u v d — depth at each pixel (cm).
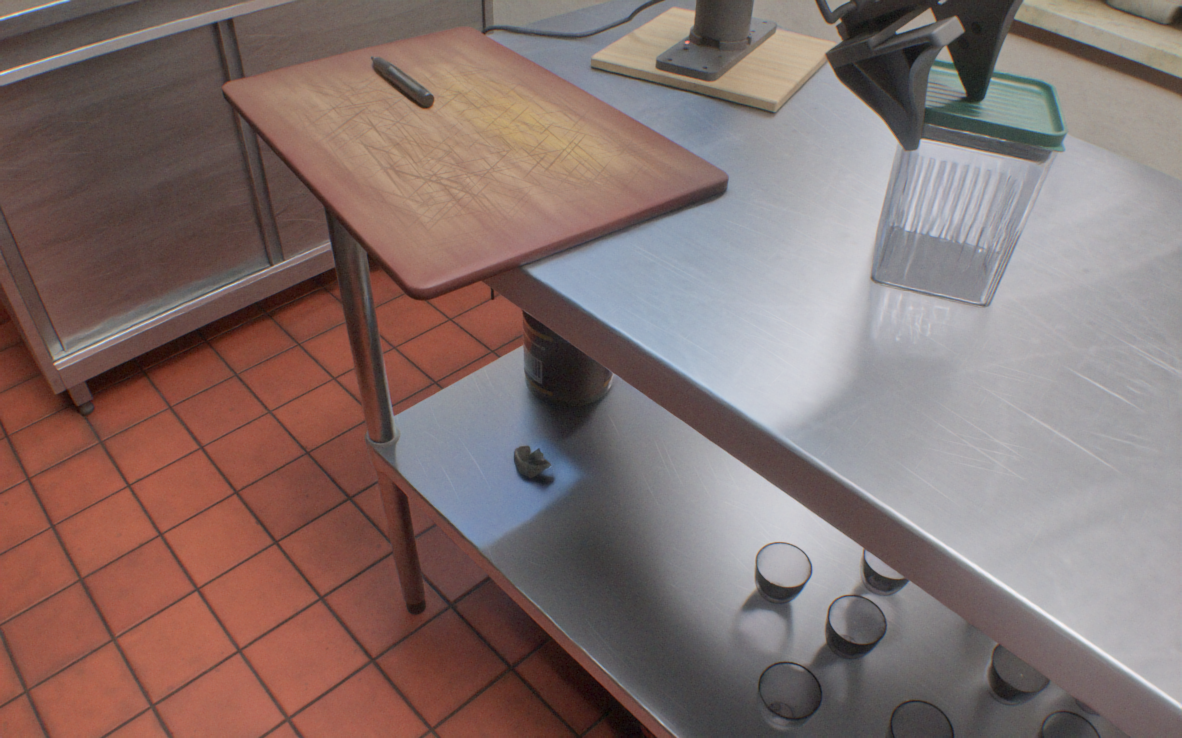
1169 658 38.4
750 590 98.2
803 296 60.0
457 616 142.7
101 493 160.0
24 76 130.9
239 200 175.8
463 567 150.2
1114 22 127.5
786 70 88.7
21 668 131.0
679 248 64.2
